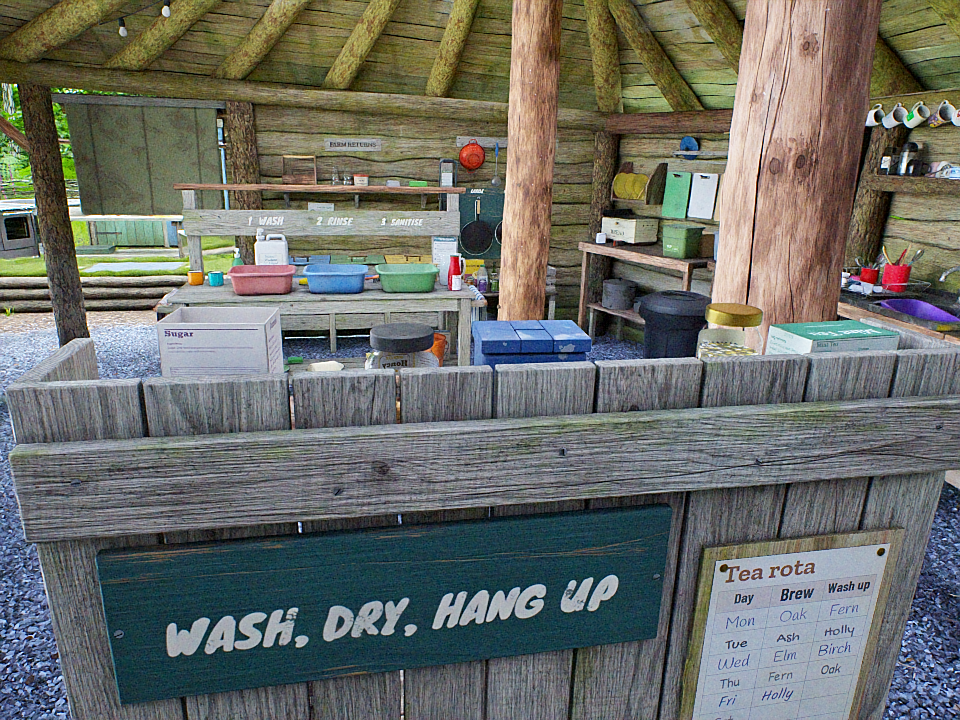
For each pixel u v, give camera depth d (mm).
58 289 5167
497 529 615
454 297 3853
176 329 574
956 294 3492
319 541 583
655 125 5175
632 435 606
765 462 644
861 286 3610
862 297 3578
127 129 5197
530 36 3112
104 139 5186
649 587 670
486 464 586
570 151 5846
